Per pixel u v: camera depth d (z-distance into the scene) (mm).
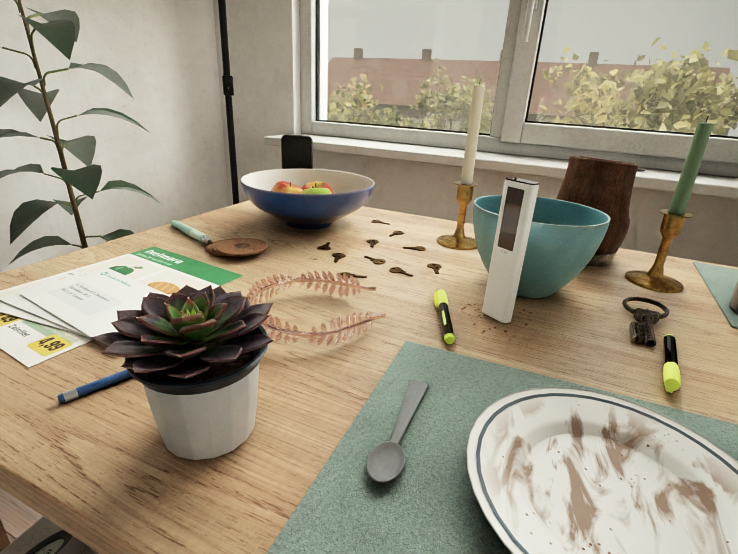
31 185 1163
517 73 1277
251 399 326
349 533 269
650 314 551
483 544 266
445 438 349
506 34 1273
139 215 1490
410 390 398
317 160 1631
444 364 445
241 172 1799
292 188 847
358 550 259
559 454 333
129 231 1097
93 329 467
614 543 267
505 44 1283
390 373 426
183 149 1603
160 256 686
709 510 290
